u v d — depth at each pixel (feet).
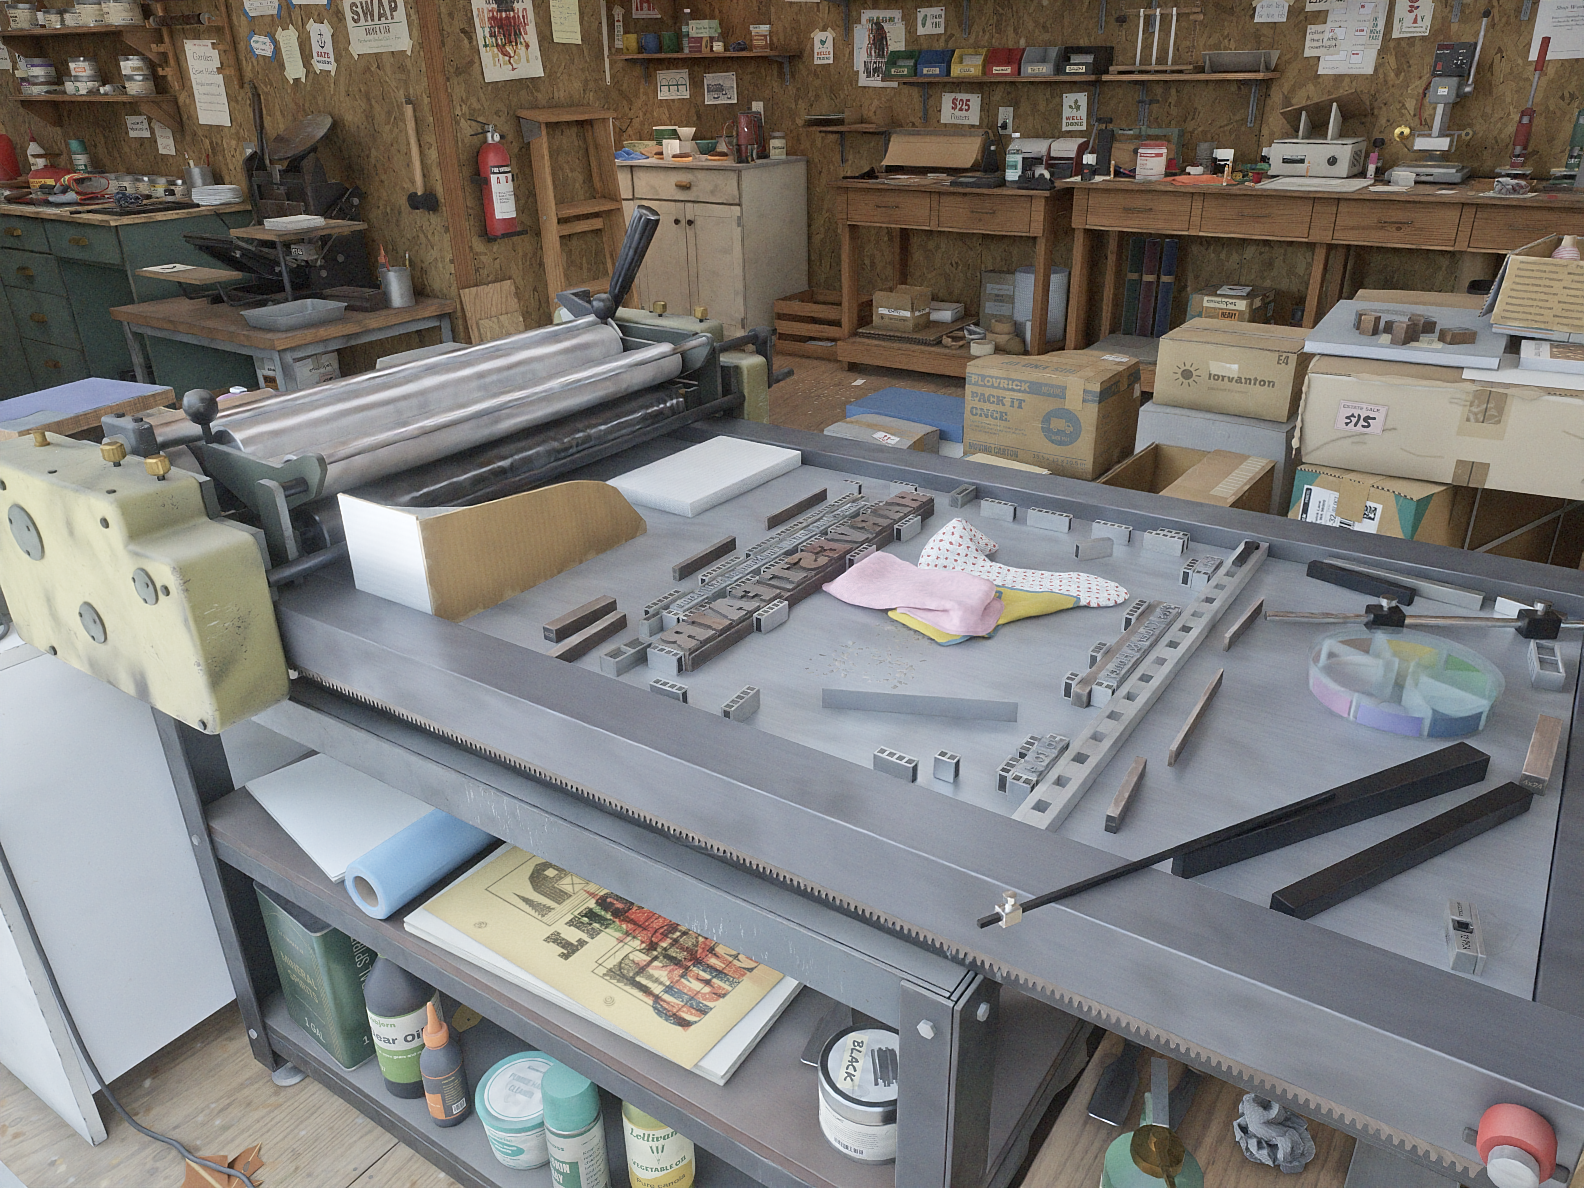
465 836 4.493
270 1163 5.194
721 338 5.712
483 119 12.871
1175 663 3.330
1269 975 2.170
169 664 3.648
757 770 2.824
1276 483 9.075
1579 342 6.502
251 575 3.598
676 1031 3.710
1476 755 2.833
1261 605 3.707
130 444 3.960
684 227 19.008
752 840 2.825
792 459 5.093
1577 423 5.880
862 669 3.438
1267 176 14.910
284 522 3.717
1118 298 17.332
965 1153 2.978
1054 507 4.554
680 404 5.357
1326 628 3.625
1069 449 10.007
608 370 4.728
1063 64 15.787
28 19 15.231
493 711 3.258
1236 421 9.098
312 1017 5.165
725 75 19.749
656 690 3.253
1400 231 13.124
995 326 16.813
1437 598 3.784
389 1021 4.733
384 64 12.401
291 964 5.071
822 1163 3.328
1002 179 15.645
